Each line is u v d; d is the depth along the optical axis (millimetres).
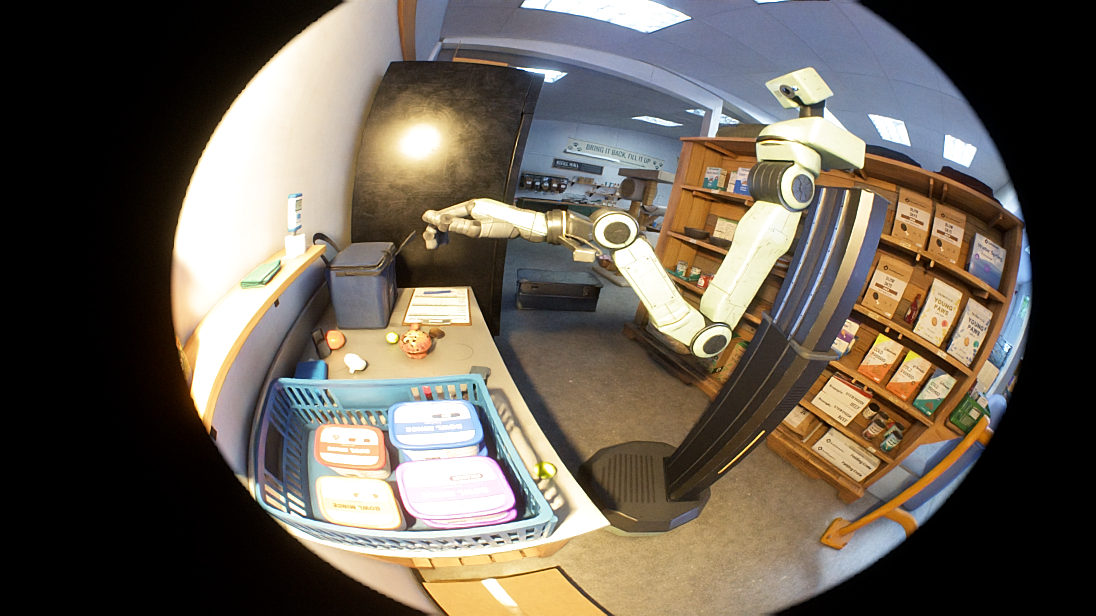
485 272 1365
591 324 2792
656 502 820
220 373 80
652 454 1095
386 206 985
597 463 1012
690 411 1749
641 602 363
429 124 899
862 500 730
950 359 569
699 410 1765
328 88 345
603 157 7180
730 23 1119
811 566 351
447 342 752
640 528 715
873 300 1034
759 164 500
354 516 148
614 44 1944
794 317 603
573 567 580
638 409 1722
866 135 2703
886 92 1105
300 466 187
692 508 785
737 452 670
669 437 1492
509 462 346
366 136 777
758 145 493
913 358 816
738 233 554
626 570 578
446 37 1383
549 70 2812
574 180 7928
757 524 801
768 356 659
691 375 2008
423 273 1210
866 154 895
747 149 1729
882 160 825
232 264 203
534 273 2968
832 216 503
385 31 395
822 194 532
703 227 2415
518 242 5612
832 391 1183
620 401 1779
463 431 340
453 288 1112
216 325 118
